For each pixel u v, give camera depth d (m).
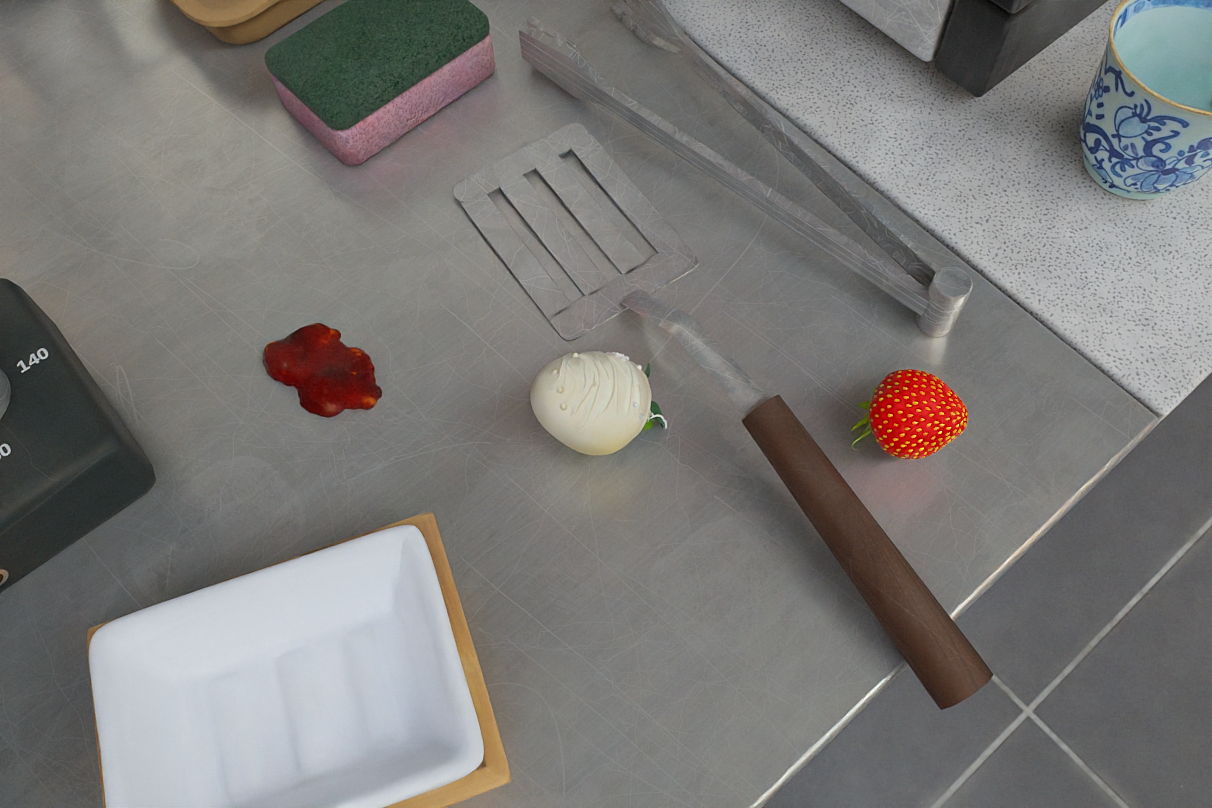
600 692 0.365
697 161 0.459
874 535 0.360
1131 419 0.410
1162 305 0.435
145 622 0.330
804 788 1.198
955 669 0.346
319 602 0.347
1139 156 0.427
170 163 0.485
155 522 0.399
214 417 0.420
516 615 0.379
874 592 0.357
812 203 0.465
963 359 0.425
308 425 0.418
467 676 0.332
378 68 0.466
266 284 0.451
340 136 0.462
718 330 0.434
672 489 0.401
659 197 0.468
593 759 0.354
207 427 0.418
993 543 0.387
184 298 0.448
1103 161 0.445
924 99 0.492
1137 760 1.204
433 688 0.330
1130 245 0.450
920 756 1.211
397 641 0.352
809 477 0.366
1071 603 1.293
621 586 0.383
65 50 0.521
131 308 0.447
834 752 1.216
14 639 0.379
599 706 0.363
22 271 0.457
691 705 0.362
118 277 0.454
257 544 0.394
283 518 0.399
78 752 0.360
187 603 0.332
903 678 1.254
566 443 0.382
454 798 0.315
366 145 0.473
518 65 0.509
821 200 0.465
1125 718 1.226
